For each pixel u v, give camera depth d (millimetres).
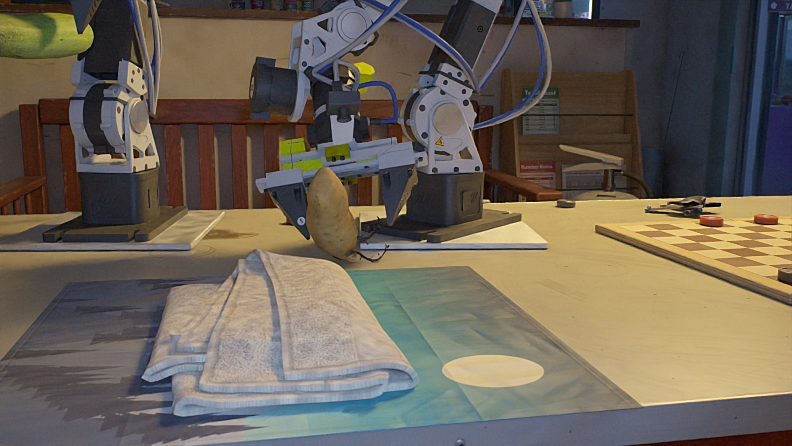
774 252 866
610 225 1025
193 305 616
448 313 656
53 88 2645
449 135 965
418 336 596
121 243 895
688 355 561
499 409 463
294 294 592
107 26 947
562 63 3001
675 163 5771
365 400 474
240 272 673
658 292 732
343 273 659
